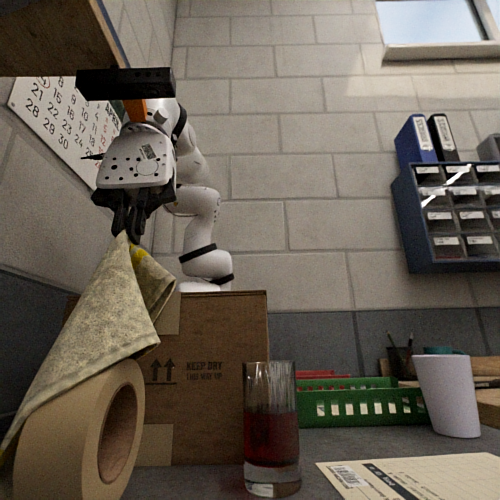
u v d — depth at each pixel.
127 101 0.415
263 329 0.383
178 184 0.858
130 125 0.429
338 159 1.299
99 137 0.753
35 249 0.526
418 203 1.042
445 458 0.337
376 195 1.237
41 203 0.544
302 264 1.133
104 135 0.780
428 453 0.355
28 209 0.512
